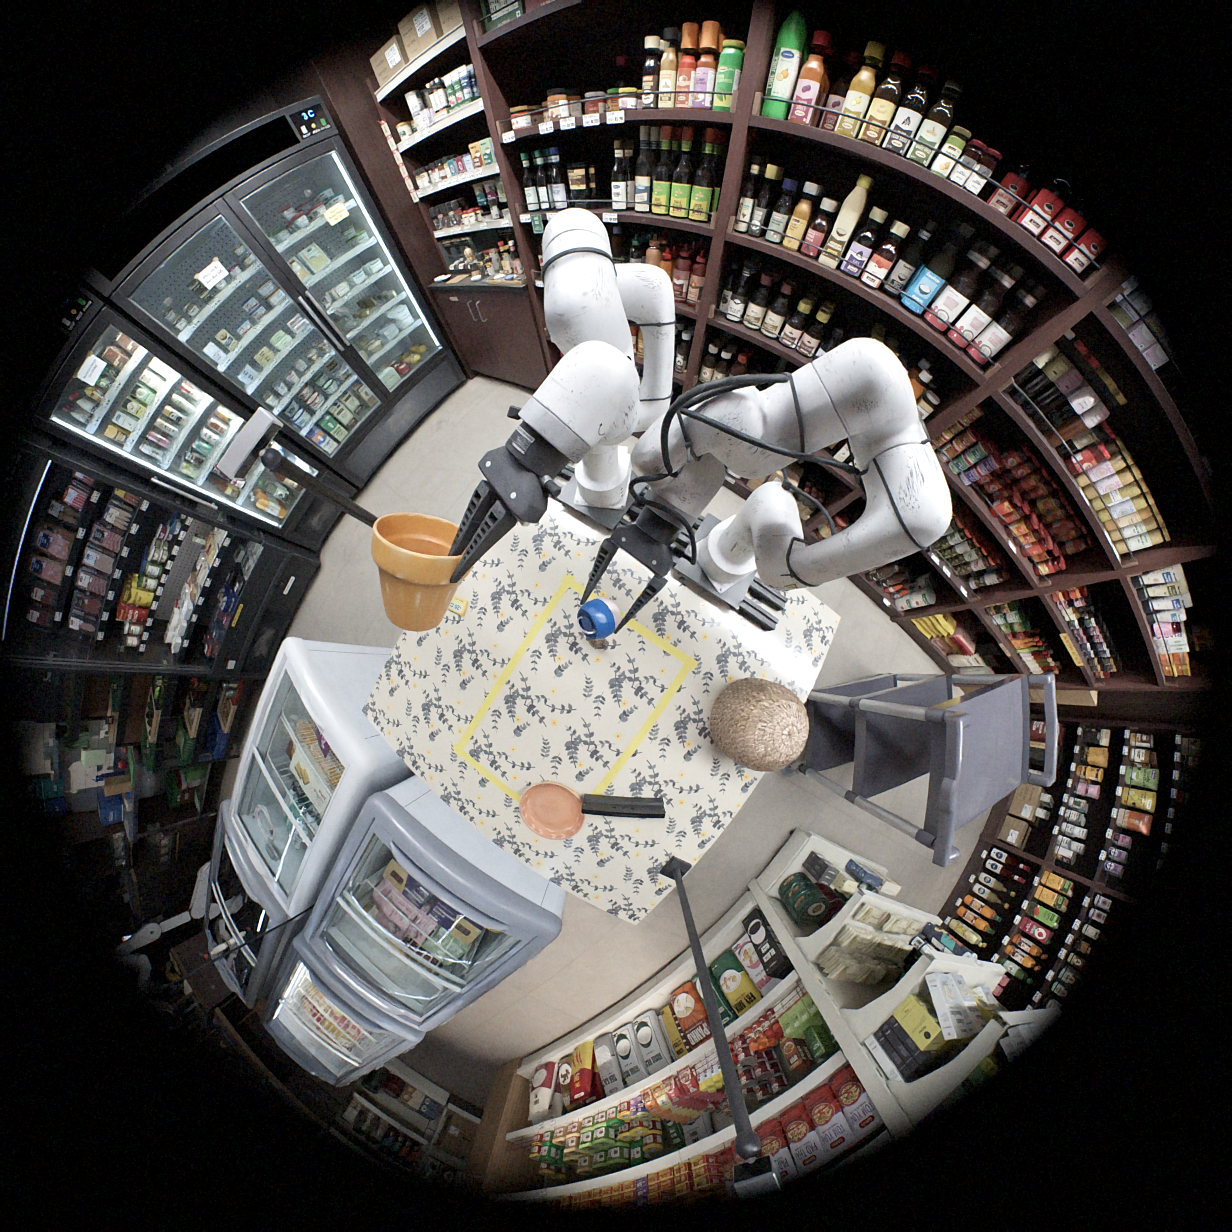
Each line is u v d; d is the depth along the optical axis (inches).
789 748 15.53
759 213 13.58
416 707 24.15
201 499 26.18
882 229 11.17
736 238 16.73
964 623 37.48
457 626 25.81
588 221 5.97
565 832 20.55
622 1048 21.42
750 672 23.62
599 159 17.31
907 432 6.03
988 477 18.59
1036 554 16.63
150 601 20.99
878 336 18.39
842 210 9.26
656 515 13.48
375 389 50.79
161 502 17.64
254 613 45.59
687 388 42.37
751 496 15.49
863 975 13.81
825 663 51.03
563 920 40.52
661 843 20.41
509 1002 32.46
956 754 13.68
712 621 24.83
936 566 32.33
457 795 22.05
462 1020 29.13
